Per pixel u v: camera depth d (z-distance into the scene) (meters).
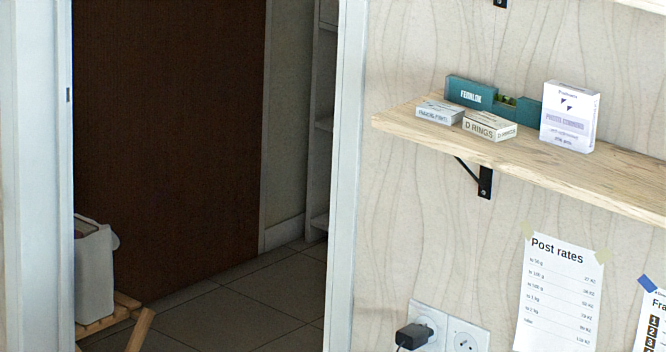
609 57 2.779
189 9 5.052
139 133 5.043
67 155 3.879
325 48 5.497
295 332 5.172
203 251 5.393
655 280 2.833
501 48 2.908
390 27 3.046
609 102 2.801
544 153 2.765
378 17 3.057
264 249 5.634
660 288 2.831
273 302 5.336
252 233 5.542
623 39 2.754
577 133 2.768
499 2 2.876
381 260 3.201
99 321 4.356
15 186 3.809
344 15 3.089
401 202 3.134
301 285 5.444
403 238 3.154
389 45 3.058
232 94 5.290
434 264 3.123
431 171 3.072
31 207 3.843
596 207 2.870
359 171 3.175
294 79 5.528
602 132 2.824
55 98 3.804
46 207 3.876
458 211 3.056
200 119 5.216
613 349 2.922
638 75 2.754
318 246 5.696
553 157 2.752
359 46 3.086
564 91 2.761
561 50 2.833
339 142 3.176
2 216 3.887
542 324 2.998
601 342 2.934
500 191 2.986
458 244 3.076
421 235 3.125
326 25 5.422
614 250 2.869
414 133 2.831
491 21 2.906
